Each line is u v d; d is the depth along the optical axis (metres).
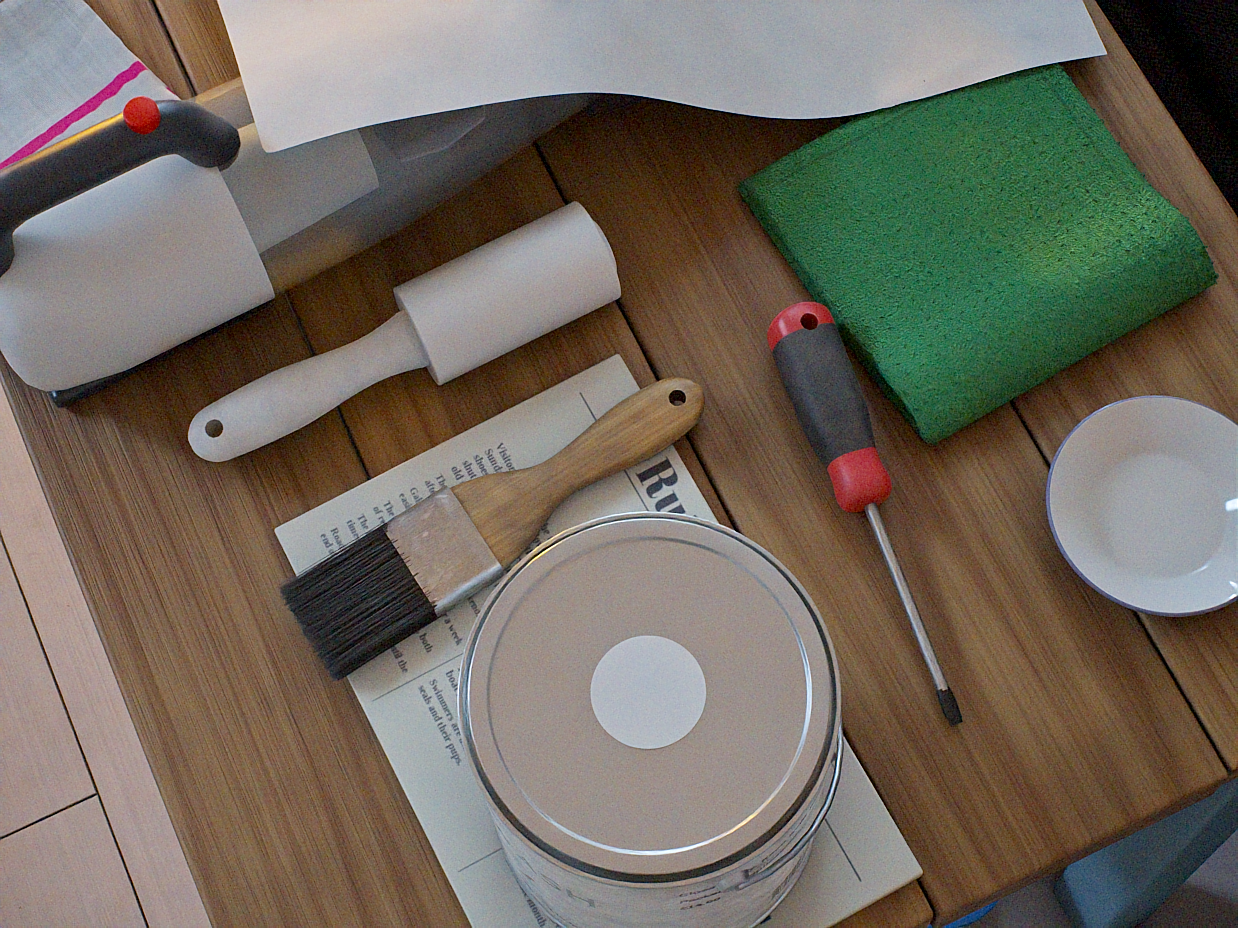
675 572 0.864
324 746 1.019
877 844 0.979
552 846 0.825
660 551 0.868
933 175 1.094
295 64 1.041
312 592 1.026
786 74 1.109
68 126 1.146
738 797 0.830
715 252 1.101
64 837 1.790
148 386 1.093
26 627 1.860
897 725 1.006
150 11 1.175
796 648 0.850
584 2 1.064
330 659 1.013
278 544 1.057
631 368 1.081
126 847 1.784
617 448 1.042
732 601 0.858
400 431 1.076
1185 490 1.031
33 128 1.147
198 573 1.054
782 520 1.046
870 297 1.072
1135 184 1.083
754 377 1.075
